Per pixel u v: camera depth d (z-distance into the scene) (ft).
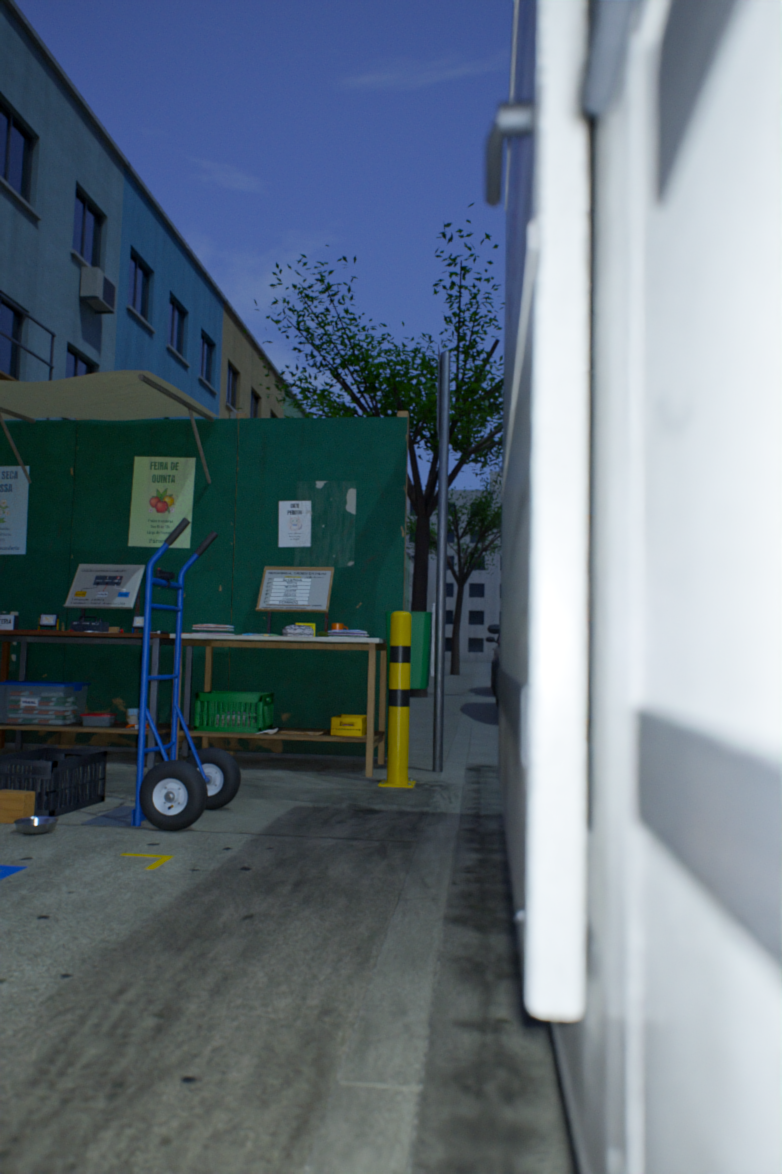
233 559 17.830
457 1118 3.984
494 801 12.714
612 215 1.713
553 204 1.917
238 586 17.628
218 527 17.782
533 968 1.794
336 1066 4.456
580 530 1.855
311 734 15.661
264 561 17.607
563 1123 3.963
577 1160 3.674
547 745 1.821
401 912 7.139
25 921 6.670
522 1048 4.712
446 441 16.253
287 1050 4.621
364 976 5.706
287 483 17.686
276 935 6.485
